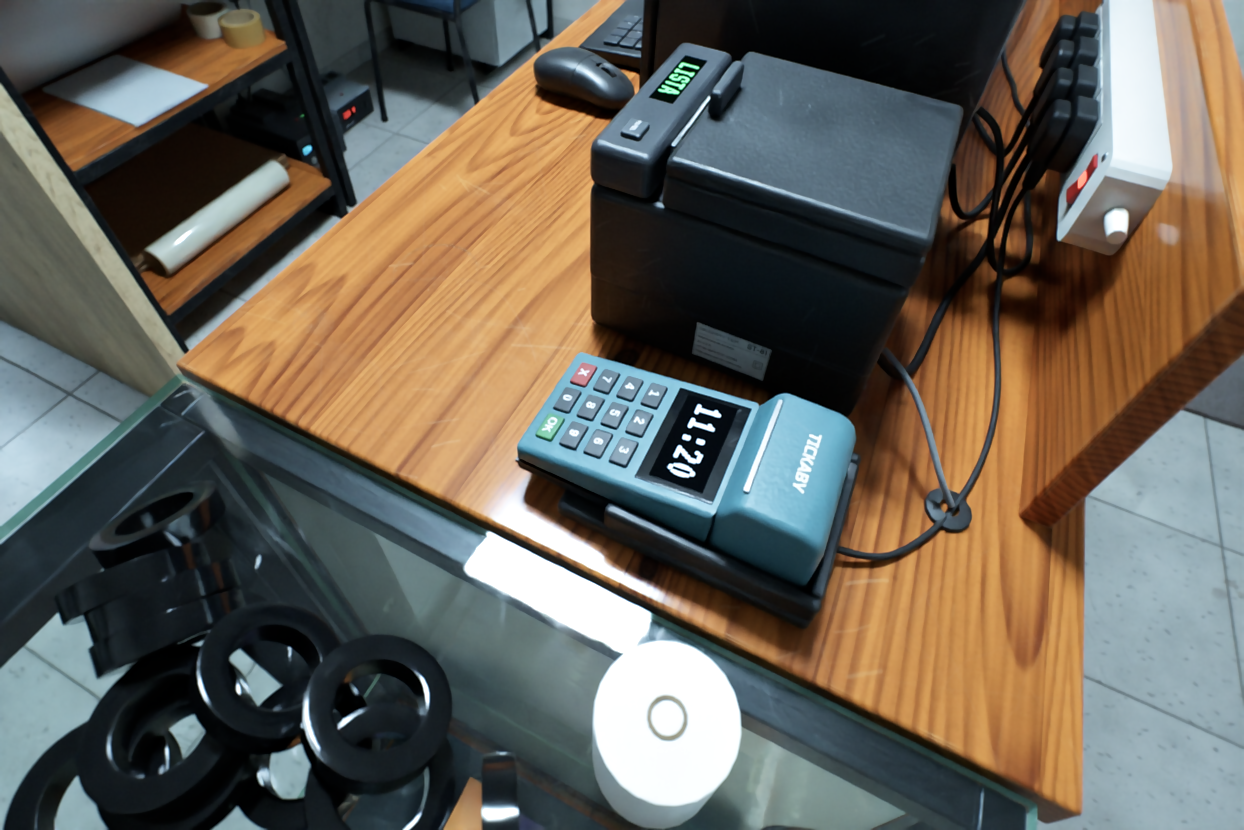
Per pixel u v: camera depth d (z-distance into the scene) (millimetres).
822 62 450
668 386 378
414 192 556
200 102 1519
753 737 415
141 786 251
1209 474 1577
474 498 380
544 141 609
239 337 451
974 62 409
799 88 392
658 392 373
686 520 331
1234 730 1227
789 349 392
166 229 1755
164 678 278
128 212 1795
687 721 255
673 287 400
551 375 438
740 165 340
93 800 249
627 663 269
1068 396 371
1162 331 296
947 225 550
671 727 254
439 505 388
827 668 327
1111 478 1563
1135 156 353
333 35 2521
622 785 242
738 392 433
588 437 359
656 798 239
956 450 410
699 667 268
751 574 324
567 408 372
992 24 392
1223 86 343
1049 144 418
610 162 359
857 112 377
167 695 284
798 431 331
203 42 1650
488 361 444
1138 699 1256
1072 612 347
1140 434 310
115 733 265
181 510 328
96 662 272
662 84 397
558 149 601
